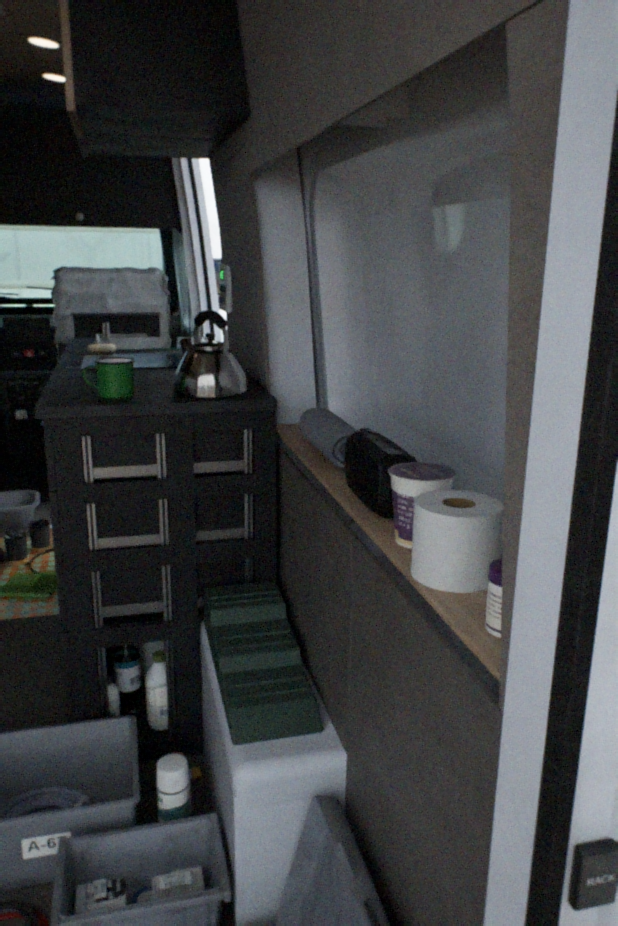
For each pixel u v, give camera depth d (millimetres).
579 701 454
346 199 1655
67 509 1621
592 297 410
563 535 450
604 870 509
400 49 758
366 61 853
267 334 1798
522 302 603
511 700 523
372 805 1180
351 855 1147
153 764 1836
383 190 1454
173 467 1655
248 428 1676
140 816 1665
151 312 3518
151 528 1704
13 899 1447
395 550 1043
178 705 1813
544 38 522
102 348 2342
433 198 1253
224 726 1417
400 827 1056
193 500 1687
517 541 659
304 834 1290
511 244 609
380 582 1074
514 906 535
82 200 3364
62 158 3300
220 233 2249
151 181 3414
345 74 929
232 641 1558
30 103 3843
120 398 1647
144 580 1733
